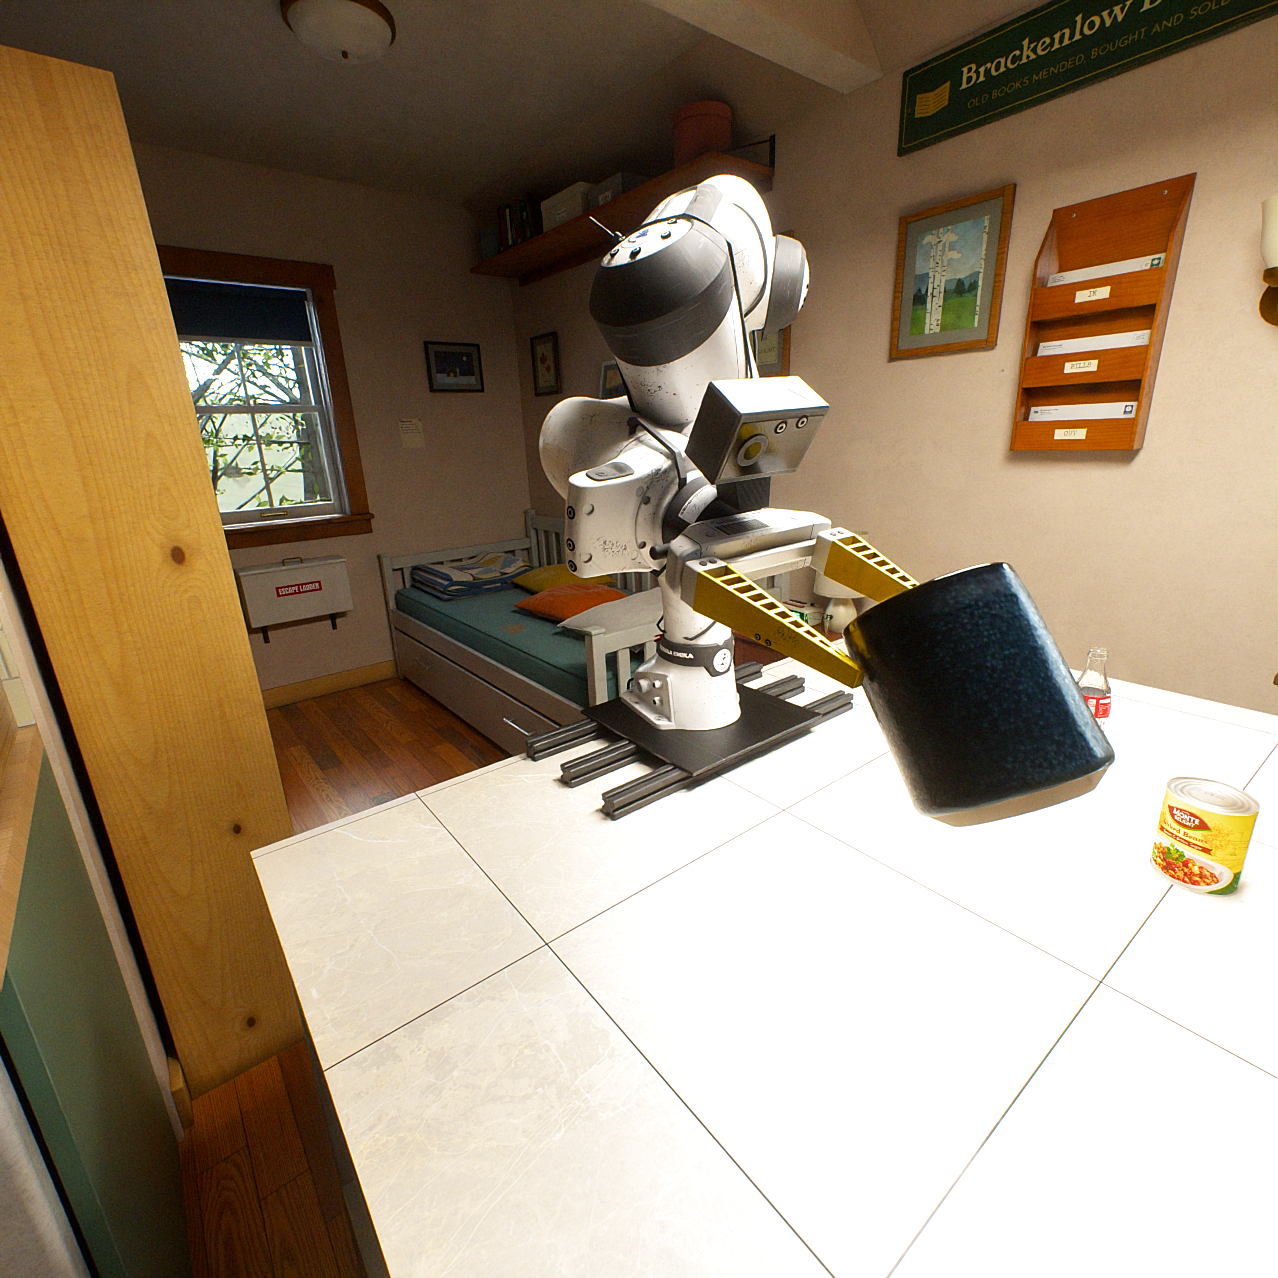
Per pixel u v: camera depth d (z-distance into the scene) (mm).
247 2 1818
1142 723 1093
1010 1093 510
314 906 742
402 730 3028
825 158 2092
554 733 1076
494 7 1870
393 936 692
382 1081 538
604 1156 476
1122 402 1624
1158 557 1643
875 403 2135
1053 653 262
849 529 2234
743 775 979
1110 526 1707
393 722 3118
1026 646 257
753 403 339
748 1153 474
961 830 830
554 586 3083
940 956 639
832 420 2271
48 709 1078
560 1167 470
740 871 770
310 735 3017
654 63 2182
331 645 3471
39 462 1019
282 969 1424
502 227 3120
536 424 3781
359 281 3200
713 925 689
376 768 2689
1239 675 1573
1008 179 1720
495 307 3646
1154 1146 471
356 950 676
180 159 2708
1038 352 1733
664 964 641
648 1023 579
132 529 1105
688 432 477
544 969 641
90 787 1301
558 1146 484
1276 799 872
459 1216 444
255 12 1861
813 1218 435
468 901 739
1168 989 595
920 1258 413
